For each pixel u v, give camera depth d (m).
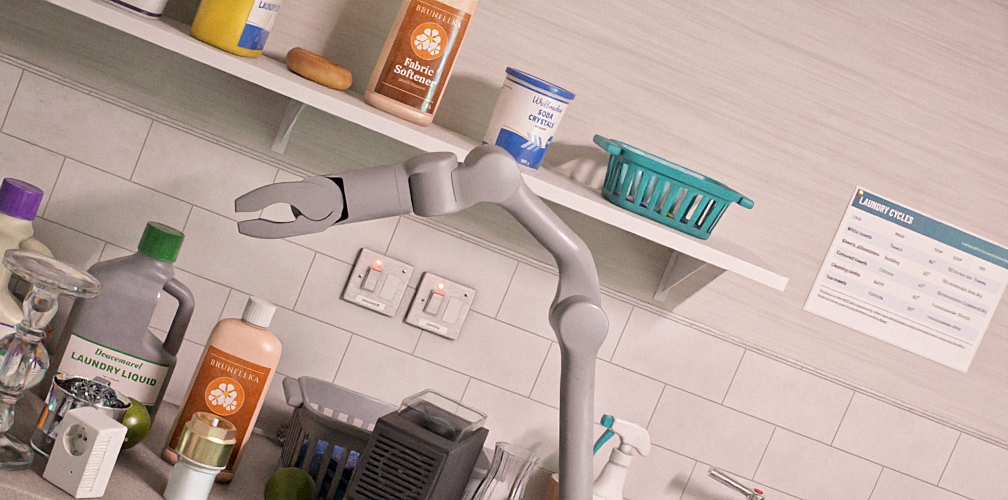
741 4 2.947
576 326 2.395
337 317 2.940
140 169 2.851
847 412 3.096
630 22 2.927
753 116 2.985
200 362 2.614
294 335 2.935
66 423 2.353
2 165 2.820
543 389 3.012
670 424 3.055
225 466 2.486
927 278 3.079
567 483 2.463
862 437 3.108
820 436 3.097
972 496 3.158
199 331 2.912
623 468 2.874
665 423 3.053
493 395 3.002
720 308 3.039
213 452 2.454
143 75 2.834
